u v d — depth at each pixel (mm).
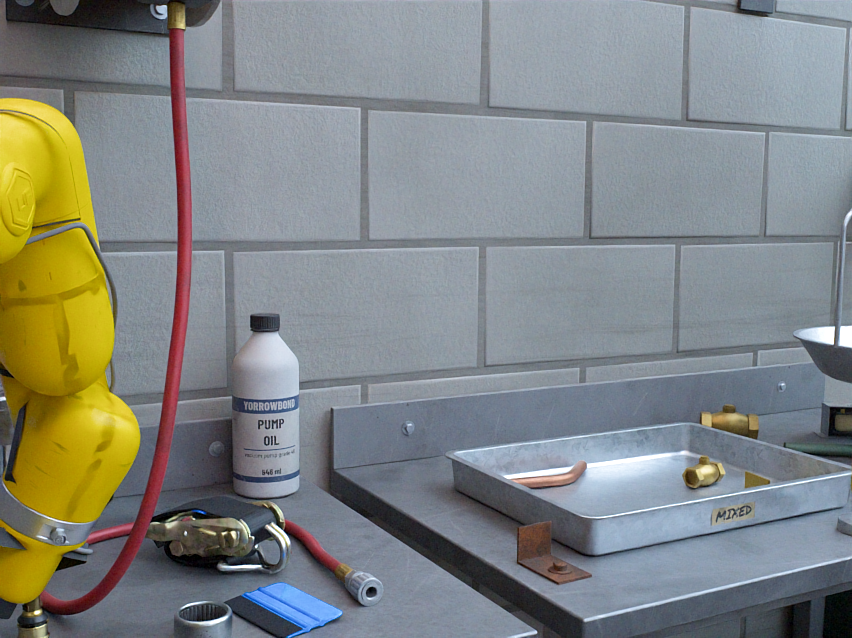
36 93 1193
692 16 1662
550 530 1062
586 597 956
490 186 1511
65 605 884
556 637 943
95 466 707
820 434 1652
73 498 709
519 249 1548
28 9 1170
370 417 1426
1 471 1196
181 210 885
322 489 1430
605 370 1657
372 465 1434
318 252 1388
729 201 1747
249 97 1319
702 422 1598
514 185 1532
